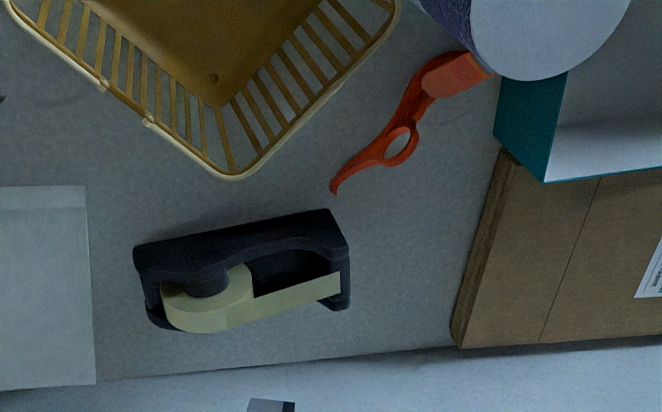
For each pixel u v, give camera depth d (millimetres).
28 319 554
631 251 607
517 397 637
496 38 341
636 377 657
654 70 541
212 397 634
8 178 517
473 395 639
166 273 533
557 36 345
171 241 559
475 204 590
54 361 582
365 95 520
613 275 619
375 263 610
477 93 532
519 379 654
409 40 501
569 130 549
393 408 626
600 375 659
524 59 350
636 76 541
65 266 531
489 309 621
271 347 648
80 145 510
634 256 610
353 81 513
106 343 617
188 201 549
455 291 642
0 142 500
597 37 349
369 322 648
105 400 631
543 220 574
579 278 616
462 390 643
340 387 645
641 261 615
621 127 548
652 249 609
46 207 501
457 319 640
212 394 637
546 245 589
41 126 498
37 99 487
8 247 515
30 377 588
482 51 344
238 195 553
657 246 607
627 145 527
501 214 564
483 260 595
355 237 592
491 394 640
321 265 560
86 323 564
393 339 664
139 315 605
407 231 596
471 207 591
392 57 507
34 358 577
